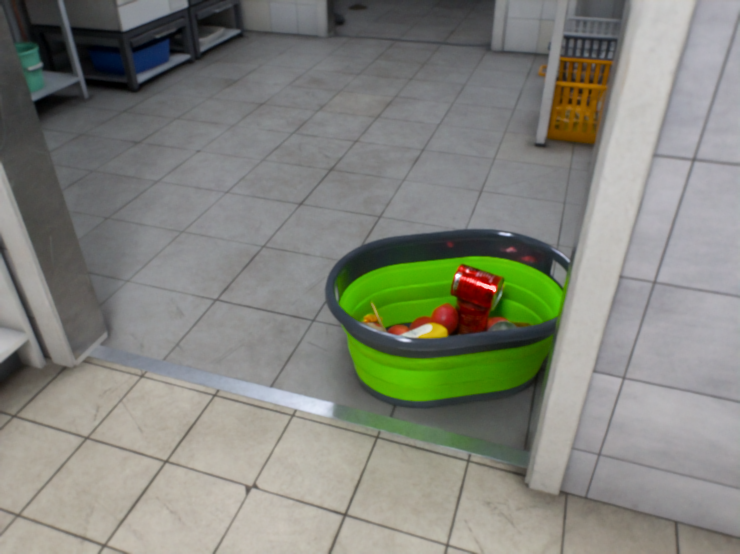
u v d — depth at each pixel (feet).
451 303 5.441
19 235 4.419
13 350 4.834
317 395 4.881
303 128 9.418
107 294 5.994
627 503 4.000
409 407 4.747
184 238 6.830
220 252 6.592
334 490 4.167
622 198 2.863
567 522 3.959
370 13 15.645
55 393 4.920
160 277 6.221
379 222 7.084
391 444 4.480
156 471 4.303
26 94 4.204
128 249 6.654
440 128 9.378
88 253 6.595
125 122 9.675
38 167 4.411
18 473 4.298
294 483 4.214
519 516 3.996
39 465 4.352
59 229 4.706
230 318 5.678
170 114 9.945
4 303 4.799
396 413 4.722
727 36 2.415
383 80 11.272
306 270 6.303
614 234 2.973
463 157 8.516
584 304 3.240
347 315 4.291
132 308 5.811
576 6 11.883
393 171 8.172
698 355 3.235
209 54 12.735
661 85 2.549
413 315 5.427
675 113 2.627
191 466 4.335
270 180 7.982
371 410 4.749
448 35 13.830
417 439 4.508
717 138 2.629
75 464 4.357
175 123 9.625
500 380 4.649
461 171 8.157
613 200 2.882
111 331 5.540
